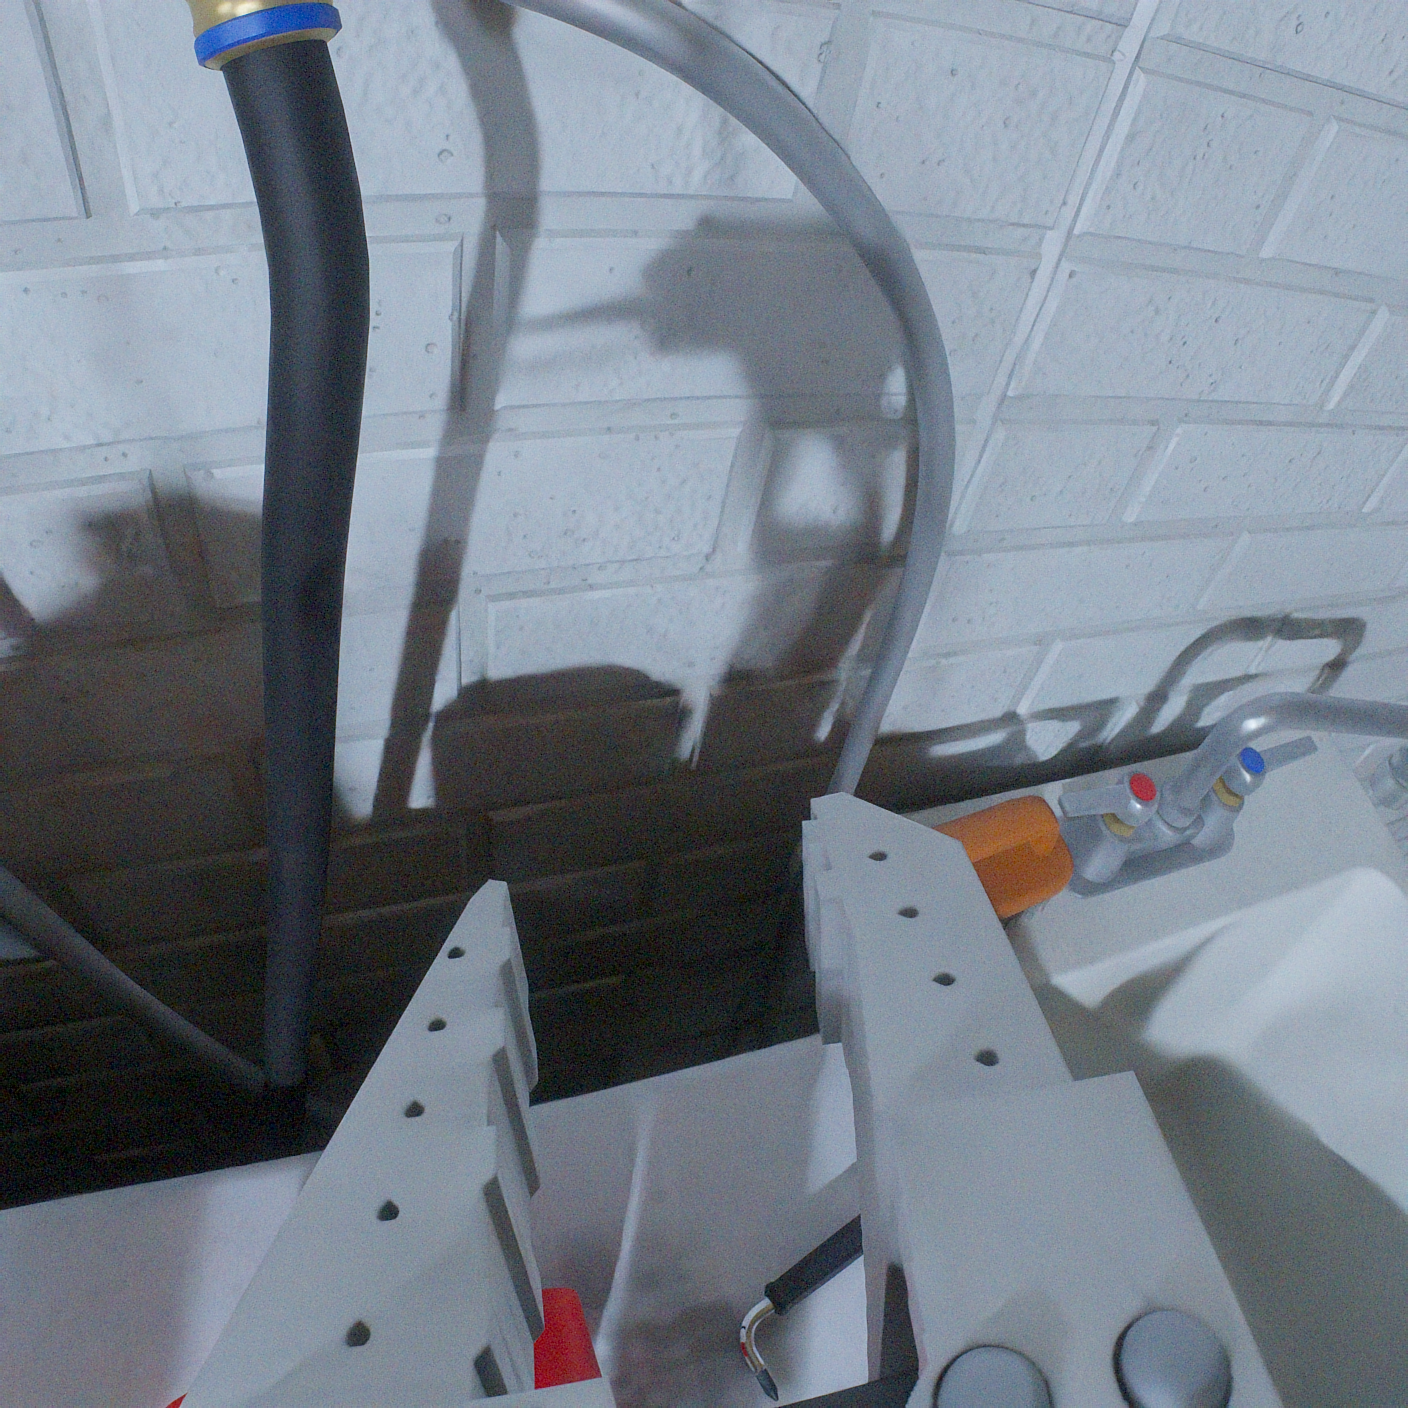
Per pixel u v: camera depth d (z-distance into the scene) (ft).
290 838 0.800
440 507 1.229
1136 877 2.085
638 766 1.787
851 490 1.450
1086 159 1.150
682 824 1.984
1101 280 1.293
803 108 0.816
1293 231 1.324
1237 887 2.148
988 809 1.799
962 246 1.204
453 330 1.060
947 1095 0.245
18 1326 0.887
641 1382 1.003
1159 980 2.183
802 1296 1.069
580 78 0.898
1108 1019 2.234
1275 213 1.309
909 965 0.292
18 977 1.635
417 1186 0.236
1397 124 1.245
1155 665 2.157
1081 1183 0.184
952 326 1.279
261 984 1.923
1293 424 1.687
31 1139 2.117
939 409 1.160
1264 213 1.283
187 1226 0.986
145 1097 2.132
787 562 1.544
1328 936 2.420
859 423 1.372
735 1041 3.047
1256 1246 2.665
